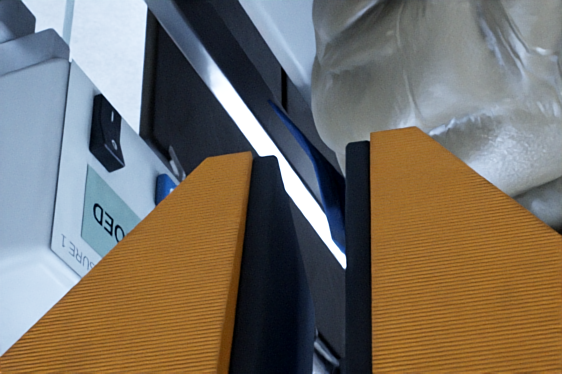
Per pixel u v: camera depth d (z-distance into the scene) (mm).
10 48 434
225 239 86
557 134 346
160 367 75
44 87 412
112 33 1602
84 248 396
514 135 348
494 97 337
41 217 383
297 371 91
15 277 384
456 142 359
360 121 358
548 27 315
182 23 447
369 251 84
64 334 80
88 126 419
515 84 334
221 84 474
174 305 81
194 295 81
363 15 337
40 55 425
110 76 1669
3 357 79
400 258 80
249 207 91
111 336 79
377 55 338
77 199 400
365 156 94
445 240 81
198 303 80
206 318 79
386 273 79
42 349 79
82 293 84
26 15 449
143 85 613
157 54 624
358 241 85
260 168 95
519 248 79
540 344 70
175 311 80
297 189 530
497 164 360
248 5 414
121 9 1567
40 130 402
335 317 787
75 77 419
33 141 401
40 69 418
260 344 79
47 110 406
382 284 78
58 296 394
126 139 444
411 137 94
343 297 813
